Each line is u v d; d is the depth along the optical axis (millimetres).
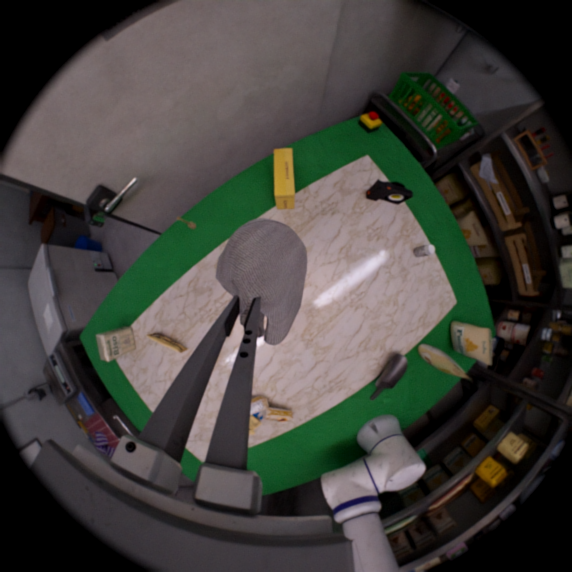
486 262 1142
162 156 464
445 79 536
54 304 659
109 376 624
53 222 884
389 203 607
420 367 628
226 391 57
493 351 842
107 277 1322
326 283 614
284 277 143
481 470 313
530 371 527
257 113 530
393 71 531
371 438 561
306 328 618
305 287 614
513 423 347
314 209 607
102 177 345
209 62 243
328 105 730
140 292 614
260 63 313
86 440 627
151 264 611
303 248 166
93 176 314
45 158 136
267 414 557
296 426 629
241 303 114
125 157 358
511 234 706
